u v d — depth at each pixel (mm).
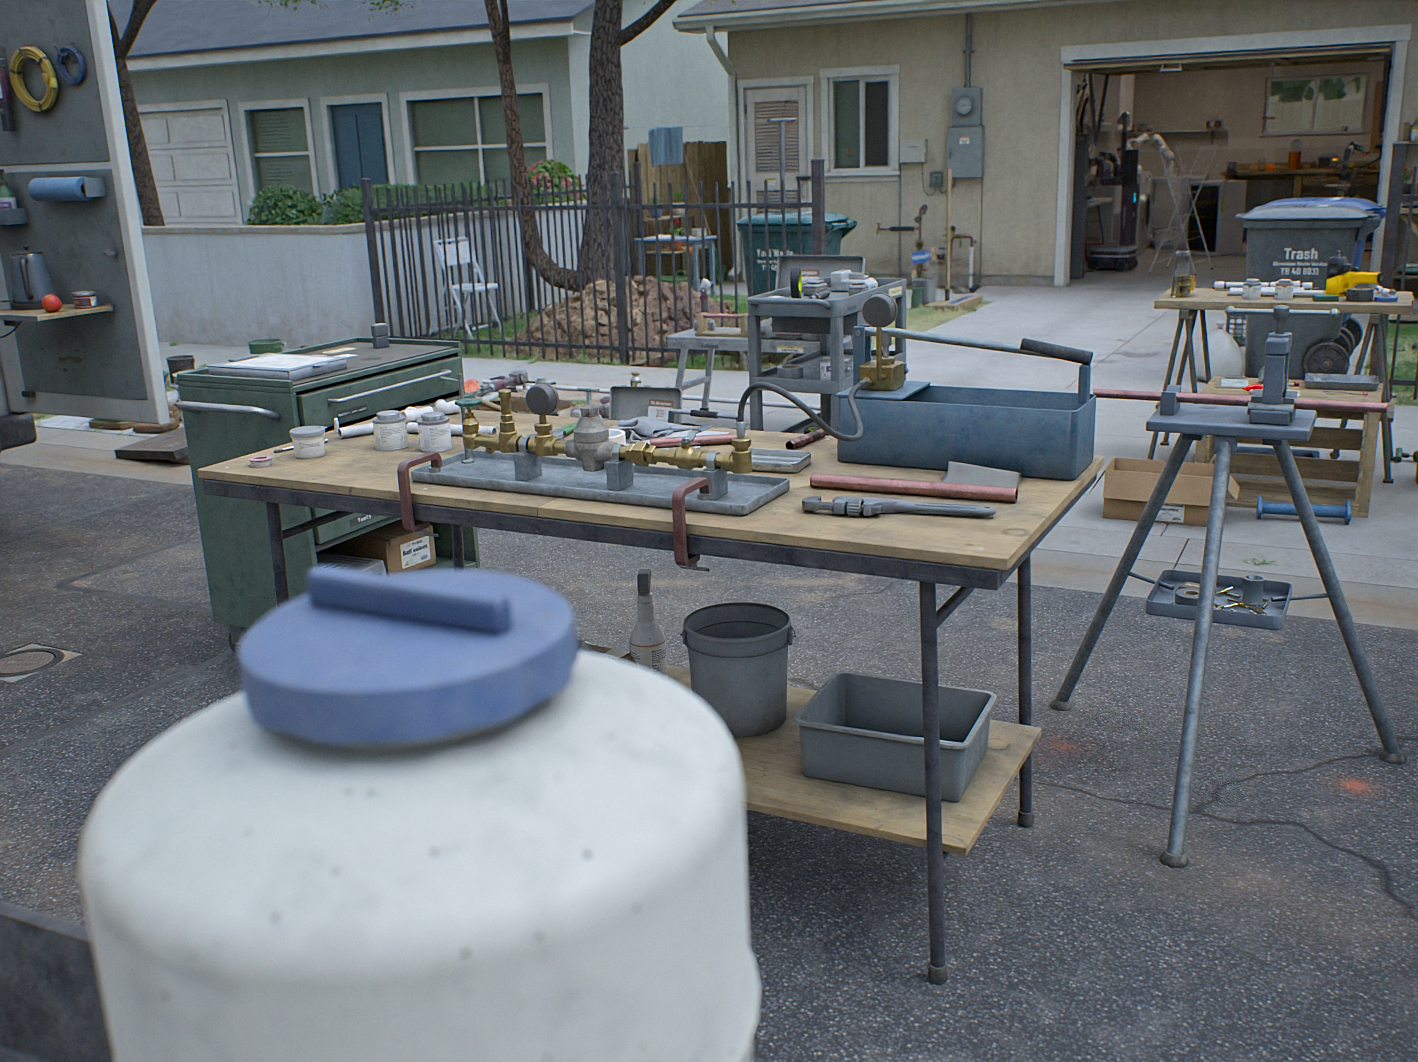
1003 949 2561
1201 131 17394
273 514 2948
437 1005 614
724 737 796
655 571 4901
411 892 623
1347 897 2692
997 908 2697
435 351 4297
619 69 11119
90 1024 1349
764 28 13777
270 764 695
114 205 5128
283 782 680
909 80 13290
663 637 3173
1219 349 7918
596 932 641
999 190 13170
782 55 13824
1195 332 9967
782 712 2934
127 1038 676
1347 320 8784
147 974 640
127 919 644
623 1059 670
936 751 2341
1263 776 3201
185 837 668
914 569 2207
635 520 2444
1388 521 5134
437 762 686
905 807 2564
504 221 12181
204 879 640
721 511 2435
